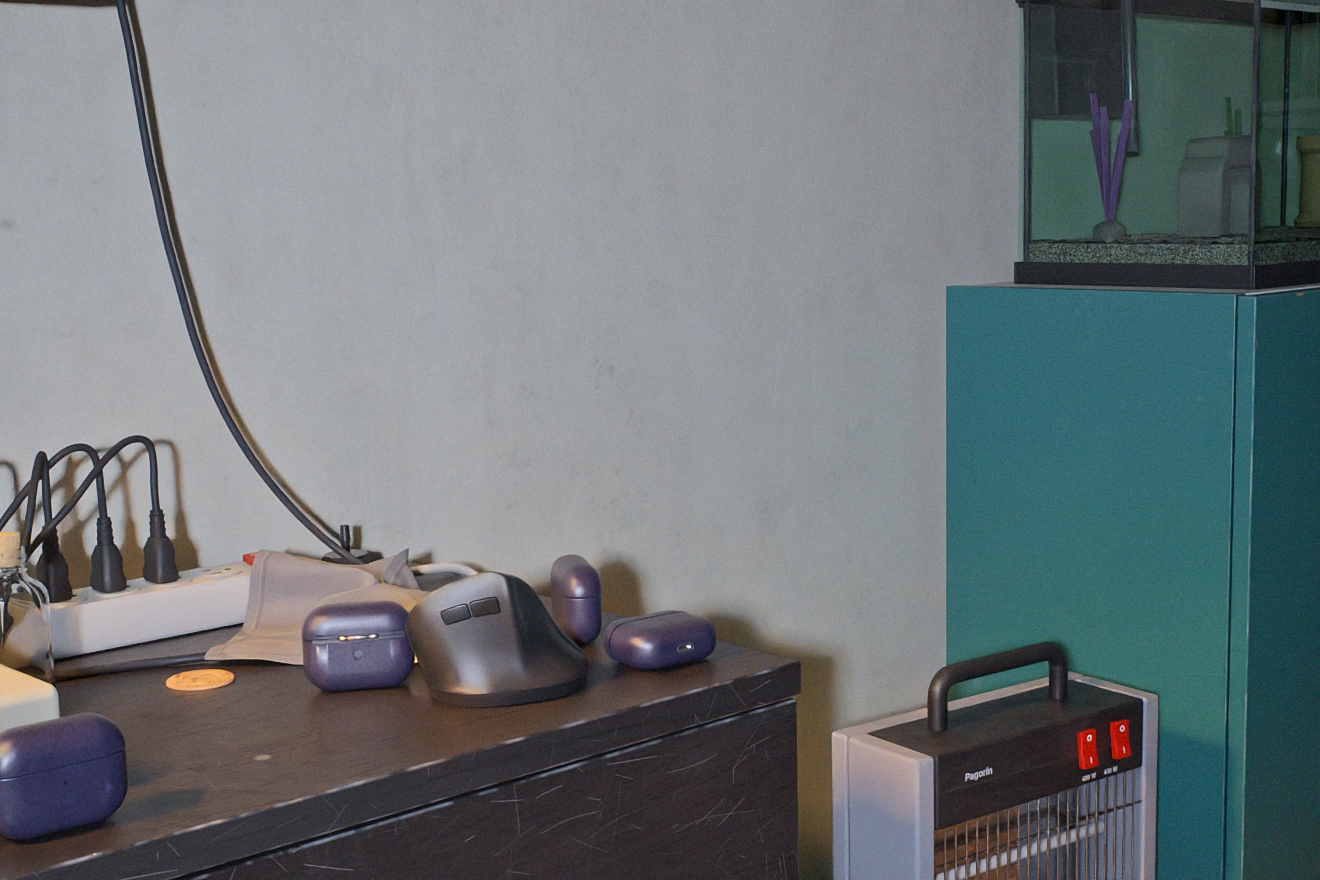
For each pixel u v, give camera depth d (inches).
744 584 64.84
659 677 39.80
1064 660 57.39
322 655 38.82
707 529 63.33
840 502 67.89
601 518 59.97
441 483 55.46
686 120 60.83
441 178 54.39
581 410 58.95
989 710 56.48
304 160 51.20
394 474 54.27
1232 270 62.19
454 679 37.76
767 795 40.71
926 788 51.92
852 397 67.78
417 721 36.90
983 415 68.30
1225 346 60.04
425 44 53.56
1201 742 62.55
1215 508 61.04
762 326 64.21
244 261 50.23
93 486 47.88
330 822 32.81
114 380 47.99
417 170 53.79
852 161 66.54
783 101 63.84
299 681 40.23
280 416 51.47
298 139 51.01
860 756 53.68
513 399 57.03
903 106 68.16
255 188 50.25
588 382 59.03
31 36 45.62
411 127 53.50
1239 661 61.08
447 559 55.89
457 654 37.70
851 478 68.18
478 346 55.91
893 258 68.60
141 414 48.60
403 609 39.37
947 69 69.67
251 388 50.76
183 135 48.65
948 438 69.76
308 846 32.64
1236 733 61.51
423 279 54.30
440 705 38.03
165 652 43.17
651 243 60.30
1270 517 60.97
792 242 64.82
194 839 30.97
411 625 37.80
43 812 30.32
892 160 68.03
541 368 57.66
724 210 62.41
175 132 48.49
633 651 40.04
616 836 37.71
